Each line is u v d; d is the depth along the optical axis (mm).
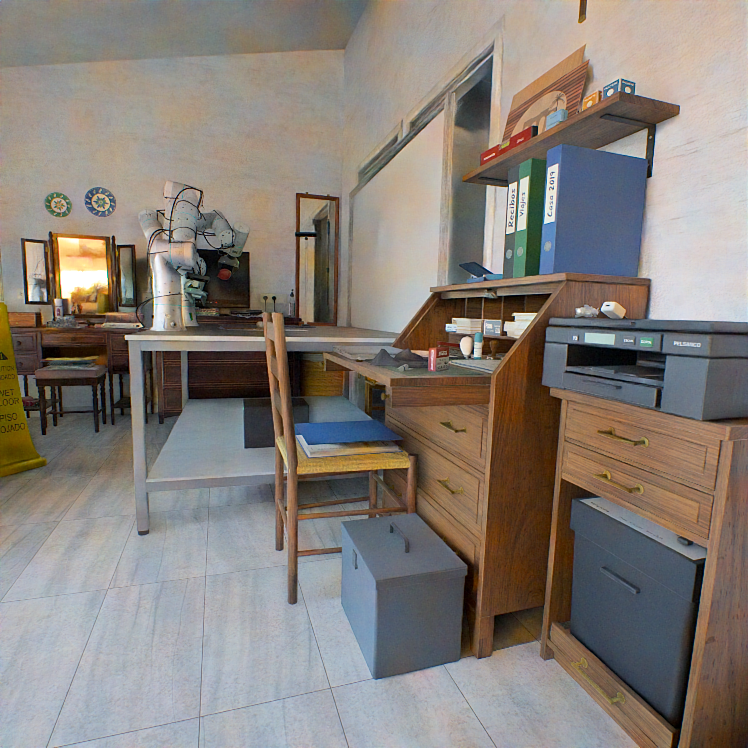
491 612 1237
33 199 3637
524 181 1298
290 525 1425
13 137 3543
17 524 1933
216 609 1424
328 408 3353
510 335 1564
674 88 1186
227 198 4080
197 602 1456
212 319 3714
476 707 1088
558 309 1175
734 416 785
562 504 1189
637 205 1253
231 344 1876
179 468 1994
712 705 855
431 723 1042
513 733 1020
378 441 1628
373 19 3439
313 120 4217
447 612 1202
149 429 3541
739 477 790
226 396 3838
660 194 1233
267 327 1647
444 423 1352
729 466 780
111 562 1669
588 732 1026
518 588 1255
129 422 3740
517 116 1769
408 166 2518
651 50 1246
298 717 1048
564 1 1554
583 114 1219
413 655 1187
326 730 1017
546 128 1448
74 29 3200
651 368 1005
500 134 1926
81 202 3742
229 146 4029
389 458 1498
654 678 953
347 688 1135
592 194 1203
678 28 1170
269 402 2416
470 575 1266
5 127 3518
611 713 1064
